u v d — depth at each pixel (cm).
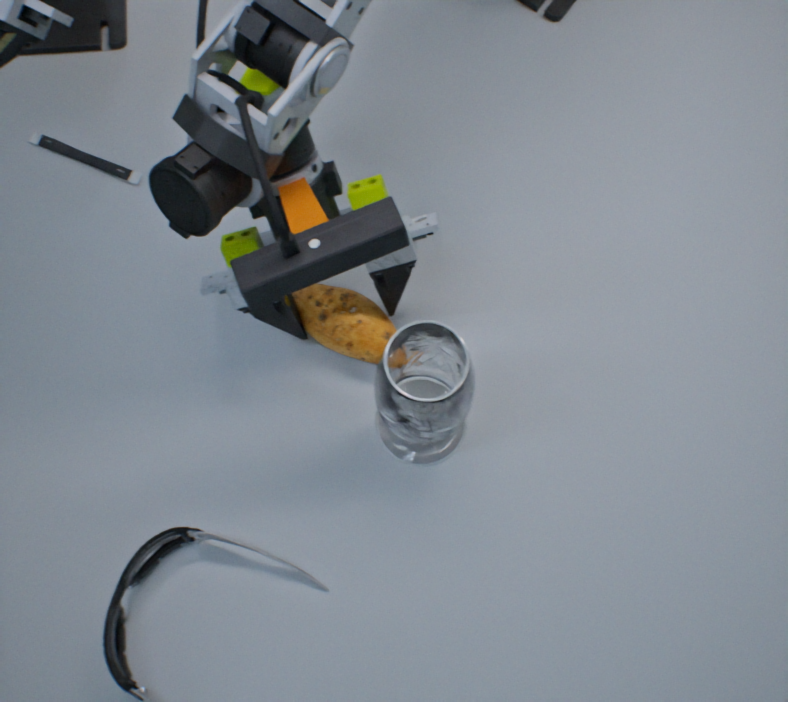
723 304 112.6
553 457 107.9
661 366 110.7
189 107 90.7
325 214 99.7
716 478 107.5
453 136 117.8
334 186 99.5
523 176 116.5
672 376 110.4
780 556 105.4
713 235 114.7
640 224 115.0
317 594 104.1
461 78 119.8
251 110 88.9
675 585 104.5
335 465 107.6
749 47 121.1
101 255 113.7
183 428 108.5
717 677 102.2
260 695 101.4
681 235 114.7
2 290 112.5
